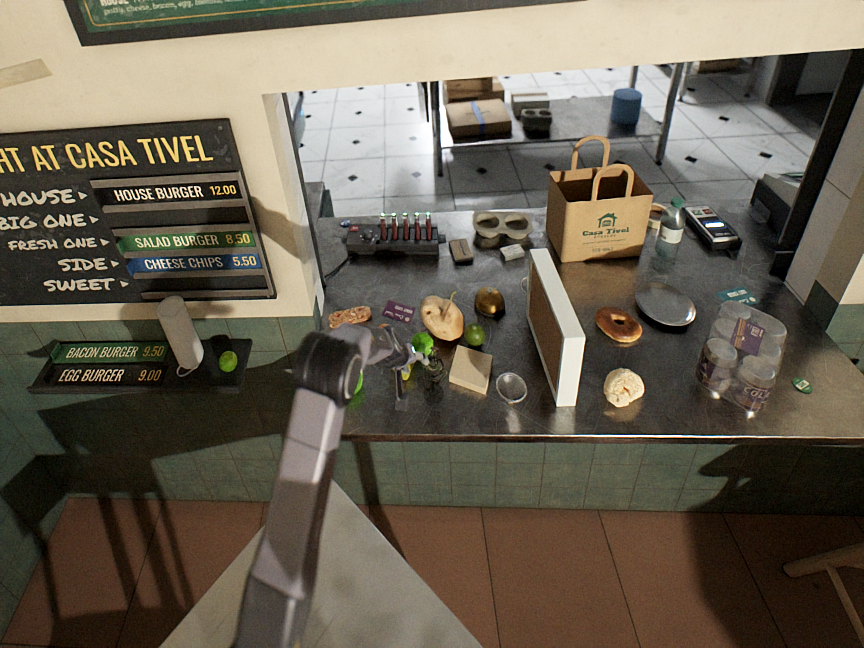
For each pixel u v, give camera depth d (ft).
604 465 5.279
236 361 4.381
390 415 3.937
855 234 3.771
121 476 6.125
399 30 3.136
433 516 5.842
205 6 3.043
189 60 3.339
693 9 2.948
